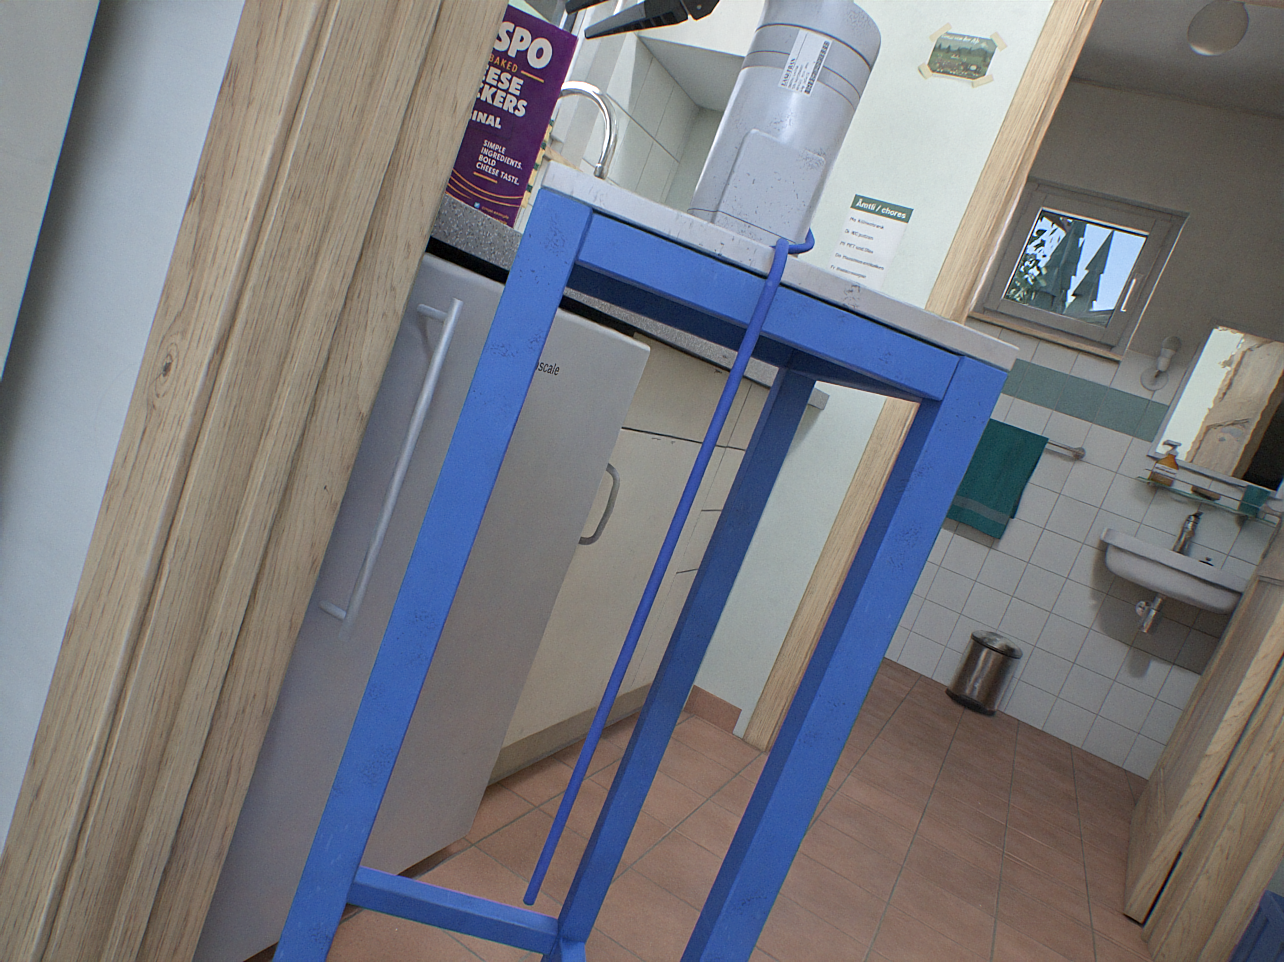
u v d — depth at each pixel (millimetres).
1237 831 1852
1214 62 3060
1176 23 2917
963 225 2088
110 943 722
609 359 1169
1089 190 3506
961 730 3137
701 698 2356
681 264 512
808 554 2248
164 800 701
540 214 497
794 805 586
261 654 749
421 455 909
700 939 615
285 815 952
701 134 2379
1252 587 2633
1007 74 2062
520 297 505
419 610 536
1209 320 3329
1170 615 3373
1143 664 3409
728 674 2333
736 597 2326
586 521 1399
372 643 965
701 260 512
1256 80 3075
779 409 880
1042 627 3558
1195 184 3352
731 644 2330
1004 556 3619
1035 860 2230
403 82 623
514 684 1313
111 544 637
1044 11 2031
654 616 1860
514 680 1308
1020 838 2338
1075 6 1993
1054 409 3547
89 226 670
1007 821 2428
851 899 1712
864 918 1661
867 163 2195
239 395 625
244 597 689
